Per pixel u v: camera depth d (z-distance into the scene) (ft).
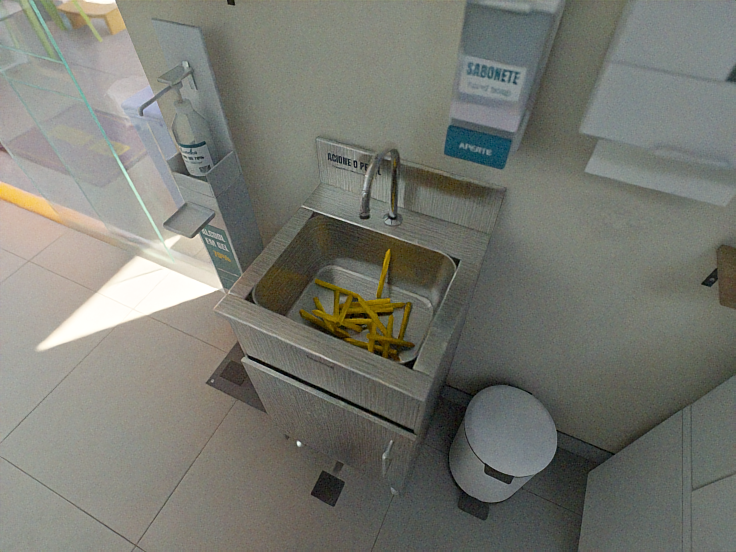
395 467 3.356
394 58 2.440
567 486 4.597
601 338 3.346
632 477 3.602
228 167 3.332
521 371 4.146
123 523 4.370
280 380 3.029
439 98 2.497
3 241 6.907
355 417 2.904
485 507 4.339
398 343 2.860
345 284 3.296
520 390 4.021
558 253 2.933
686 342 3.008
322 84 2.774
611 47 1.788
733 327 2.753
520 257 3.107
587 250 2.813
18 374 5.422
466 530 4.335
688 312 2.820
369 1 2.274
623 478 3.757
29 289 6.286
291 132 3.194
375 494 4.546
